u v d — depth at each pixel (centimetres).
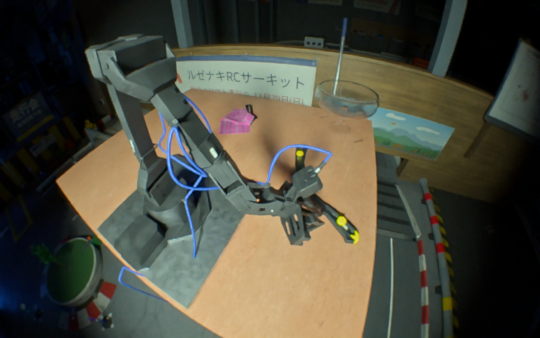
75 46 199.4
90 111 307.4
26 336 44.4
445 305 66.9
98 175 63.5
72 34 183.7
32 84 327.0
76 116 271.1
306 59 123.0
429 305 73.8
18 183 142.2
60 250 93.5
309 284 36.6
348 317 30.2
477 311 59.1
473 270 80.3
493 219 105.3
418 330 55.3
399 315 63.4
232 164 31.3
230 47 135.6
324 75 126.5
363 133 80.9
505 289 59.7
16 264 79.6
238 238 45.8
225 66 147.7
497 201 114.1
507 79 61.6
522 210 83.9
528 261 64.1
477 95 83.1
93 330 65.8
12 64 250.0
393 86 110.6
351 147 73.0
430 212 118.3
